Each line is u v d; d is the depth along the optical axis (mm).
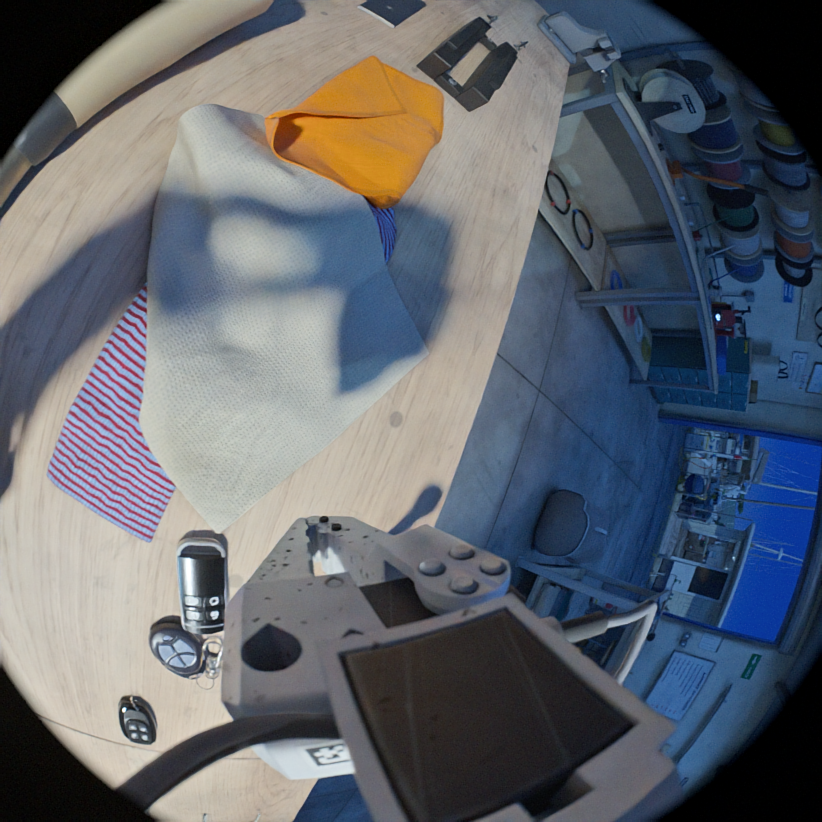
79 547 137
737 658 1816
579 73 1016
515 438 1852
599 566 3088
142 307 153
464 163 285
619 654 1323
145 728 137
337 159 197
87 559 141
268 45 153
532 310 1844
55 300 119
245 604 66
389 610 73
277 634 61
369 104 207
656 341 2874
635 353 2547
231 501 196
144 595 164
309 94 187
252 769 204
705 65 460
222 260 174
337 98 183
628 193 1658
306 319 214
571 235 1776
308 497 233
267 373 203
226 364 178
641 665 2686
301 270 186
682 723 1850
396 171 205
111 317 145
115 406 150
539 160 359
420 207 261
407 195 252
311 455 231
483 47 286
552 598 1889
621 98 720
